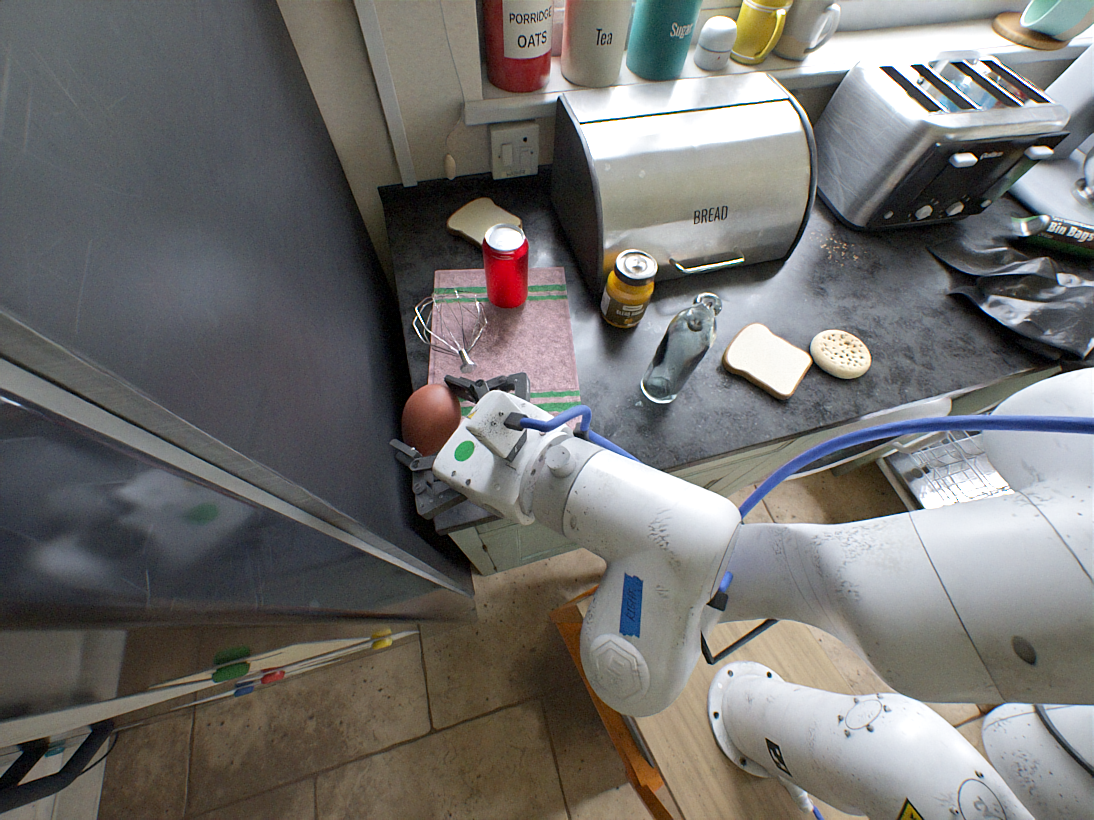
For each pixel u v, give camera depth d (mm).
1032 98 706
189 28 259
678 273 703
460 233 739
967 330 694
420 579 551
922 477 1335
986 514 184
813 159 651
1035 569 161
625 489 274
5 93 128
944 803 283
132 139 182
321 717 1139
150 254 177
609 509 272
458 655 1220
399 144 693
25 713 242
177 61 236
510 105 679
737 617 328
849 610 200
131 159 178
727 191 637
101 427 146
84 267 142
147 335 164
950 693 179
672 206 625
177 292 189
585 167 598
